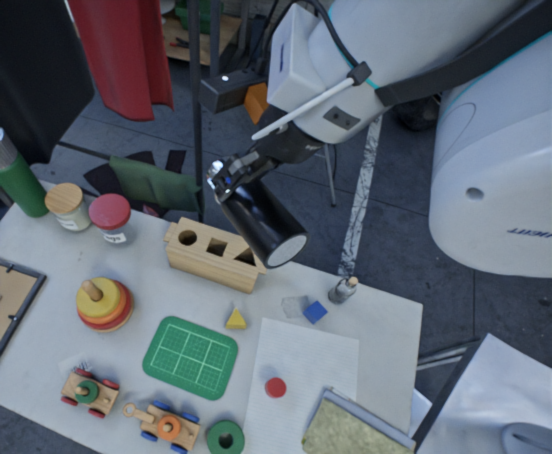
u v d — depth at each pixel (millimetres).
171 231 694
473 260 195
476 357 814
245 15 2279
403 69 226
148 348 670
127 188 1284
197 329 688
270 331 691
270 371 655
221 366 656
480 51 190
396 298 729
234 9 2341
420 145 2111
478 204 162
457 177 168
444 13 198
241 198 441
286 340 683
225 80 353
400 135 2148
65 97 1092
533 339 1548
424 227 1822
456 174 170
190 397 633
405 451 576
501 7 202
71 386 616
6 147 630
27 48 890
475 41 222
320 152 2063
